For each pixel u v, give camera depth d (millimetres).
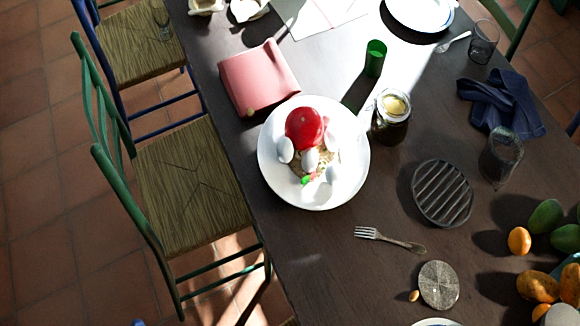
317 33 1460
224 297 1797
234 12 1484
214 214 1465
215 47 1415
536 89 2439
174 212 1464
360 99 1322
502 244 1096
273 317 1763
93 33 1541
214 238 1434
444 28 1471
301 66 1382
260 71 1333
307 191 1118
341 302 1016
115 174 1058
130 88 2342
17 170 2064
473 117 1298
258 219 1116
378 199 1154
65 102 2286
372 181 1181
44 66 2418
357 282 1041
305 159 1133
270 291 1817
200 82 1338
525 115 1279
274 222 1114
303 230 1105
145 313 1749
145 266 1850
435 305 1005
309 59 1398
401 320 997
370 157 1219
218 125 1259
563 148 1258
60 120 2225
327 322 992
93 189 2026
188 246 1408
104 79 2372
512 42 1701
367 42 1447
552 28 2729
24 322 1698
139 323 788
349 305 1013
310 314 1000
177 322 1738
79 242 1890
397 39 1460
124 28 1905
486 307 1013
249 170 1187
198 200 1489
